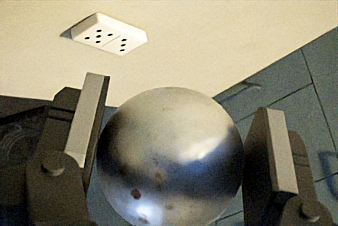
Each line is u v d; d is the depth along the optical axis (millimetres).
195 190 152
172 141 151
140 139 152
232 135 160
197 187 152
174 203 152
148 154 151
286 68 1659
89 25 351
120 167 154
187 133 152
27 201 122
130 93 485
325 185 1545
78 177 128
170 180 150
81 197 123
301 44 473
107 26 353
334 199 1522
